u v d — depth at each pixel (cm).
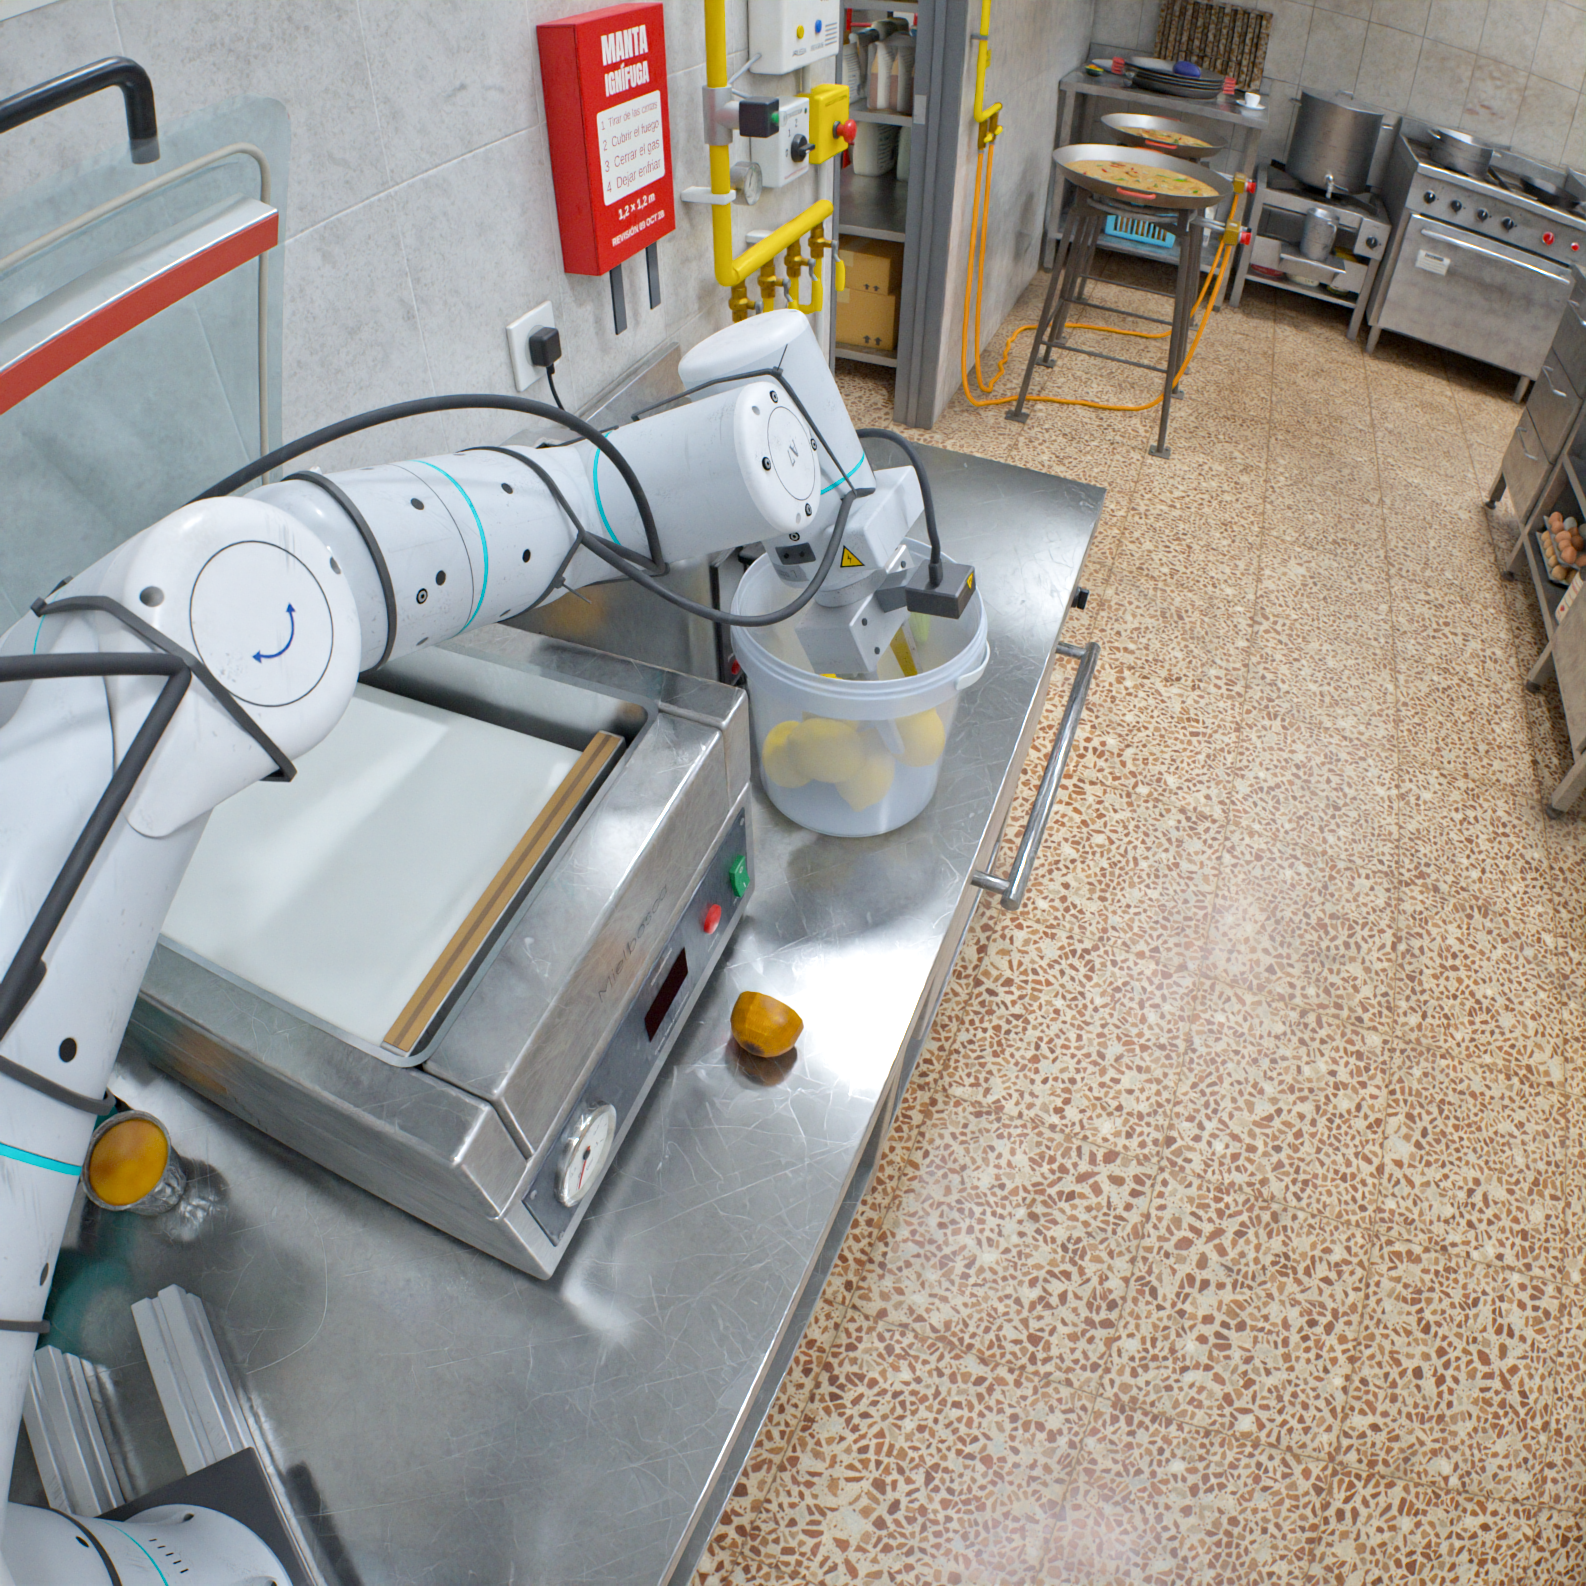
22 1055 24.3
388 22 71.7
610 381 129.8
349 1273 64.9
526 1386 60.4
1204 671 234.1
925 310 278.3
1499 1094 159.7
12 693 33.8
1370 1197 149.4
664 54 102.9
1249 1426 127.1
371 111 75.0
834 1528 121.2
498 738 71.5
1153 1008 175.3
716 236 131.6
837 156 171.7
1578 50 278.0
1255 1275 142.6
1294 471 298.9
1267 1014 173.5
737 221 146.3
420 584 47.7
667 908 64.5
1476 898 188.9
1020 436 306.4
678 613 90.2
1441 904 188.2
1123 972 180.4
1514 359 332.9
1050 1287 143.6
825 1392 134.2
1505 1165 150.6
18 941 24.8
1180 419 318.3
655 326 135.4
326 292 79.7
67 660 24.4
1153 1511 120.3
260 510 32.5
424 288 91.0
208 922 60.9
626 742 70.0
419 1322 62.9
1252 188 300.8
